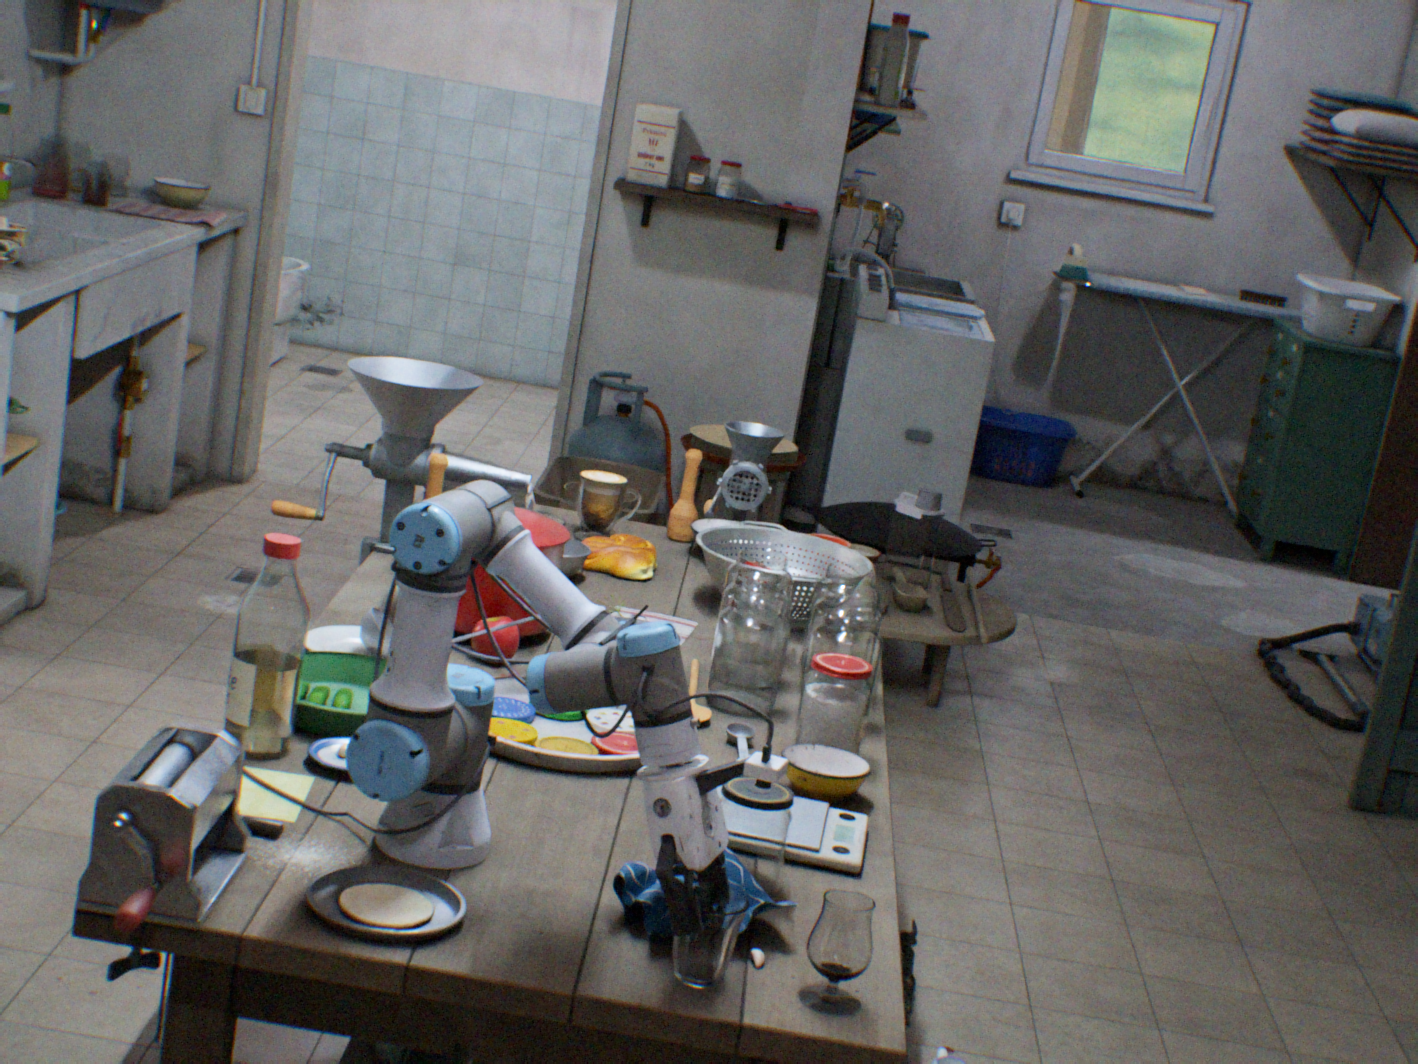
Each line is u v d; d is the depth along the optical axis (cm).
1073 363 944.7
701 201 671.5
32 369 547.3
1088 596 758.3
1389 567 846.2
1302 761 616.6
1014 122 922.9
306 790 265.0
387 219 945.6
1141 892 500.6
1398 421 833.2
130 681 523.3
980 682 638.4
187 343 694.6
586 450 675.1
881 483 713.2
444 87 931.6
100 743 483.2
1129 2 914.5
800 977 237.8
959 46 916.9
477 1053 239.5
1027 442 917.3
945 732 588.5
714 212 689.0
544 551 328.8
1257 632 749.1
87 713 499.0
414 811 249.4
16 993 371.2
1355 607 809.1
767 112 681.1
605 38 923.6
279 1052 366.7
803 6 673.3
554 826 267.2
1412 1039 447.7
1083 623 722.2
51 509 560.9
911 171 929.7
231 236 691.9
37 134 676.8
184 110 690.3
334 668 302.4
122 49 686.9
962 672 645.1
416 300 953.0
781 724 318.3
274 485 720.2
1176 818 553.0
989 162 927.2
